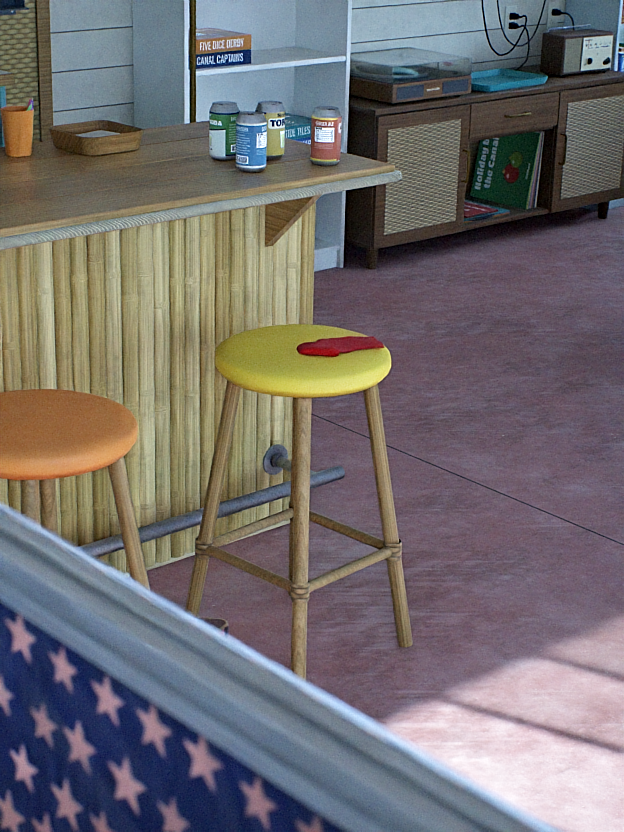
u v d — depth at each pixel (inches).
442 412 190.51
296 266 150.63
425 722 126.17
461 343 215.08
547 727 125.93
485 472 173.69
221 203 131.40
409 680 132.14
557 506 165.71
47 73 217.65
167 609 32.27
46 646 36.23
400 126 240.79
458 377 202.29
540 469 174.85
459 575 150.34
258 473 155.20
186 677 30.06
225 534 135.58
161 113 224.93
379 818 27.05
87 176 136.48
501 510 164.43
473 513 163.57
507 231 272.23
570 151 267.76
